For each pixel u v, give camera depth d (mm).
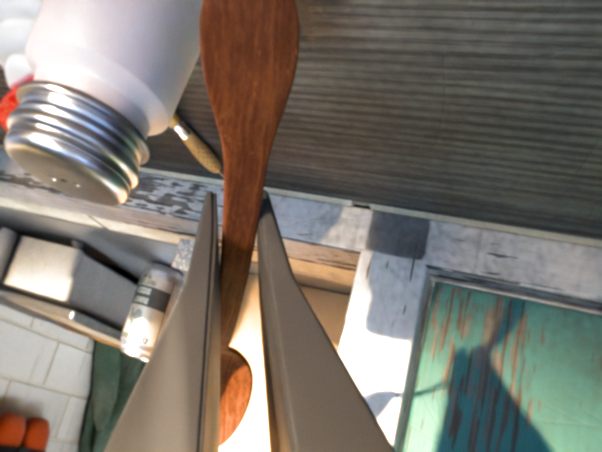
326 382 119
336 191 407
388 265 395
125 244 795
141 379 117
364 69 270
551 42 218
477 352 365
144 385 116
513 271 366
